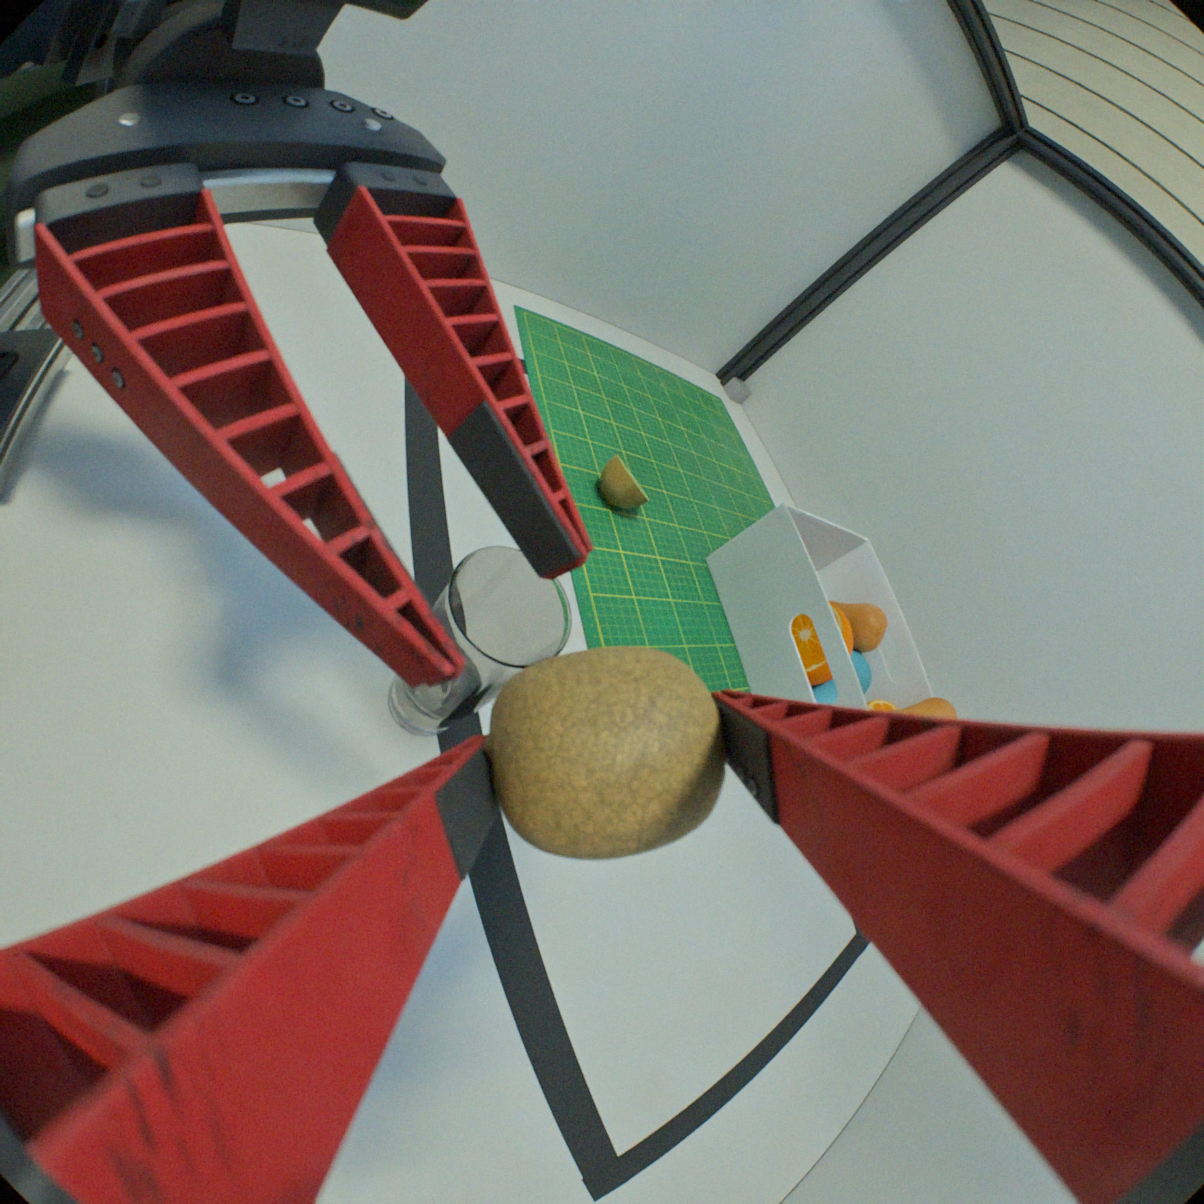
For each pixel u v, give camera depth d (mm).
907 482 641
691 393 754
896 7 173
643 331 748
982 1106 193
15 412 117
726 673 464
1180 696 297
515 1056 198
